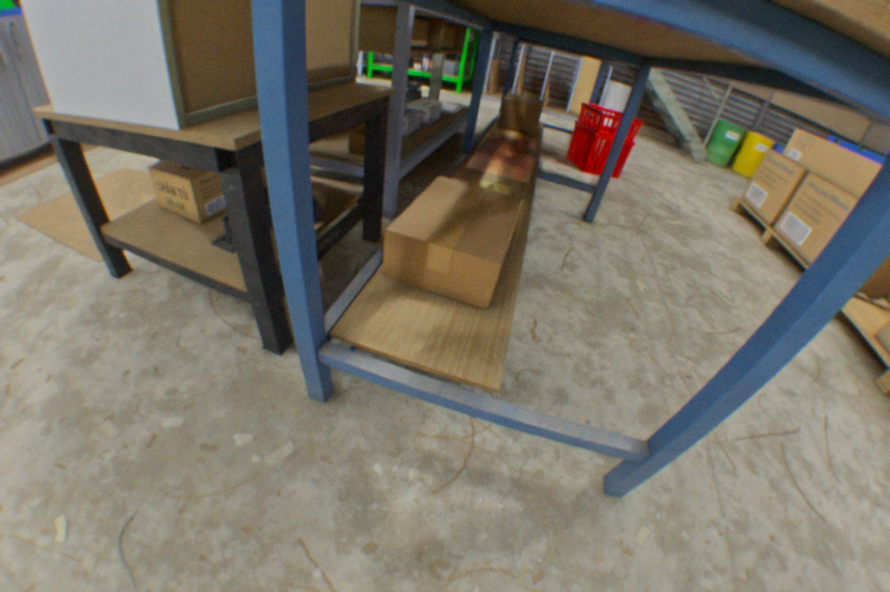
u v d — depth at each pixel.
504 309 0.721
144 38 0.377
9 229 0.918
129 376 0.628
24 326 0.645
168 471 0.507
